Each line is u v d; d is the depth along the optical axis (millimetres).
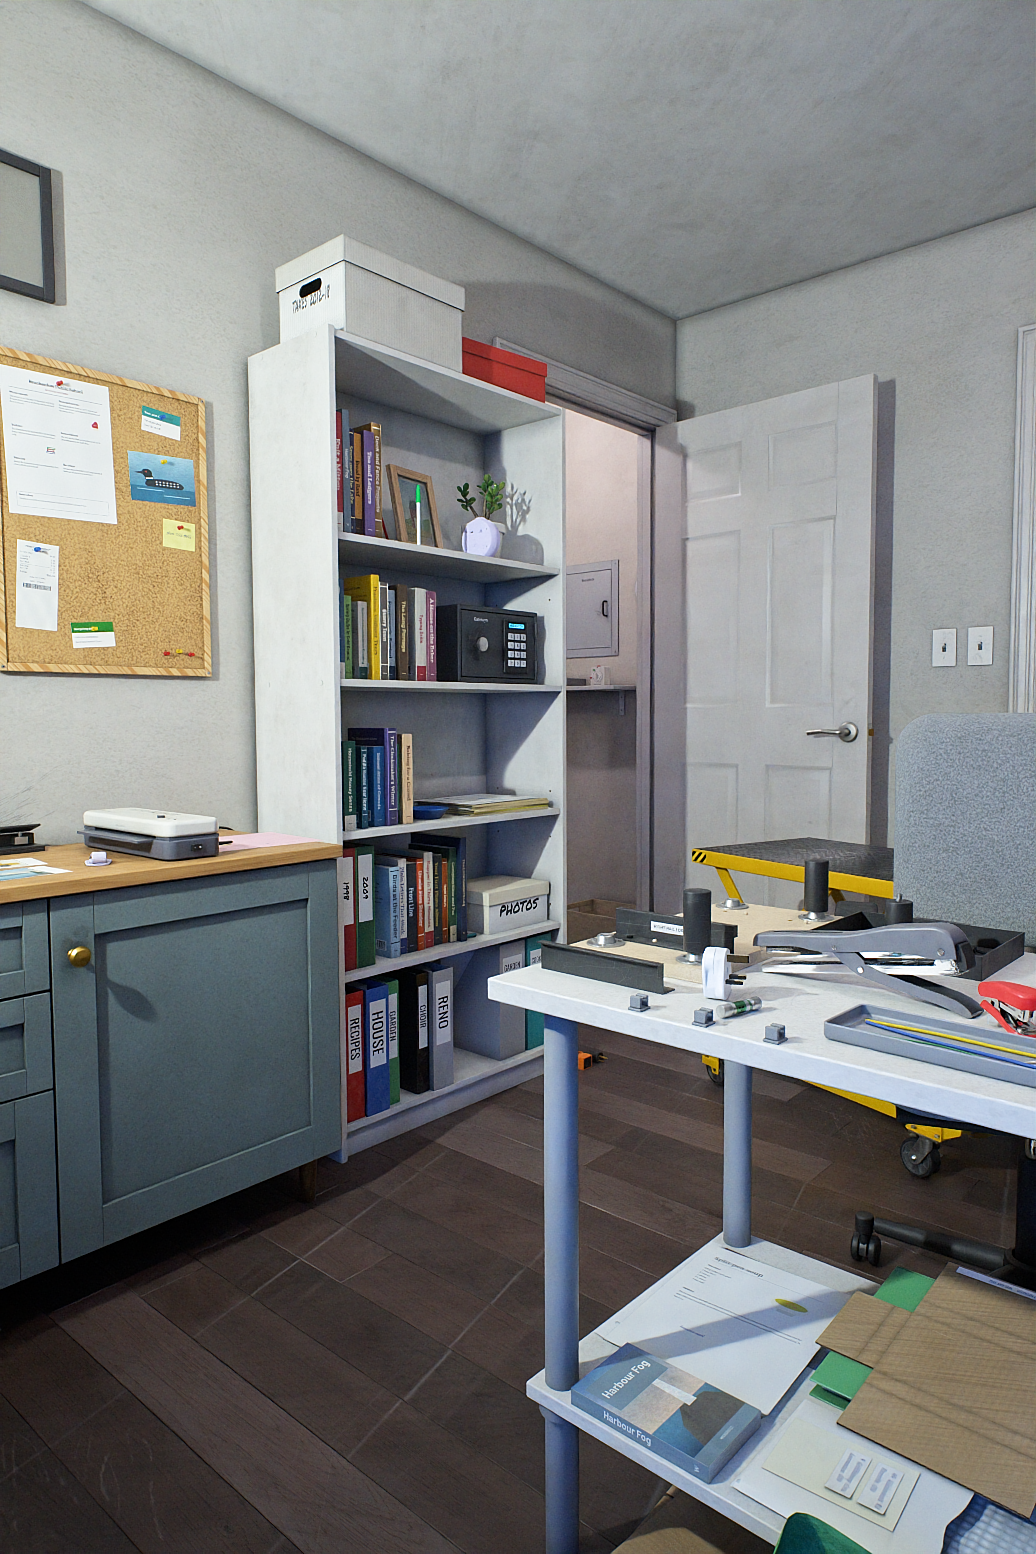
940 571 3065
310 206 2433
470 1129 2395
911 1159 2130
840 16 2059
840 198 2783
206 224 2228
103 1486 1293
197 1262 1819
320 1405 1441
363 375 2367
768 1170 2173
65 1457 1344
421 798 2751
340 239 2130
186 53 2163
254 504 2314
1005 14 2057
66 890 1584
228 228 2269
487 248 2896
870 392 3011
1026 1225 1552
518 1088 2658
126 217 2091
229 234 2272
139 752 2156
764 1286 1339
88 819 1959
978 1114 777
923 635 3108
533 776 2819
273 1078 1913
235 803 2339
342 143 2497
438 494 2756
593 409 3354
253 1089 1881
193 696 2247
